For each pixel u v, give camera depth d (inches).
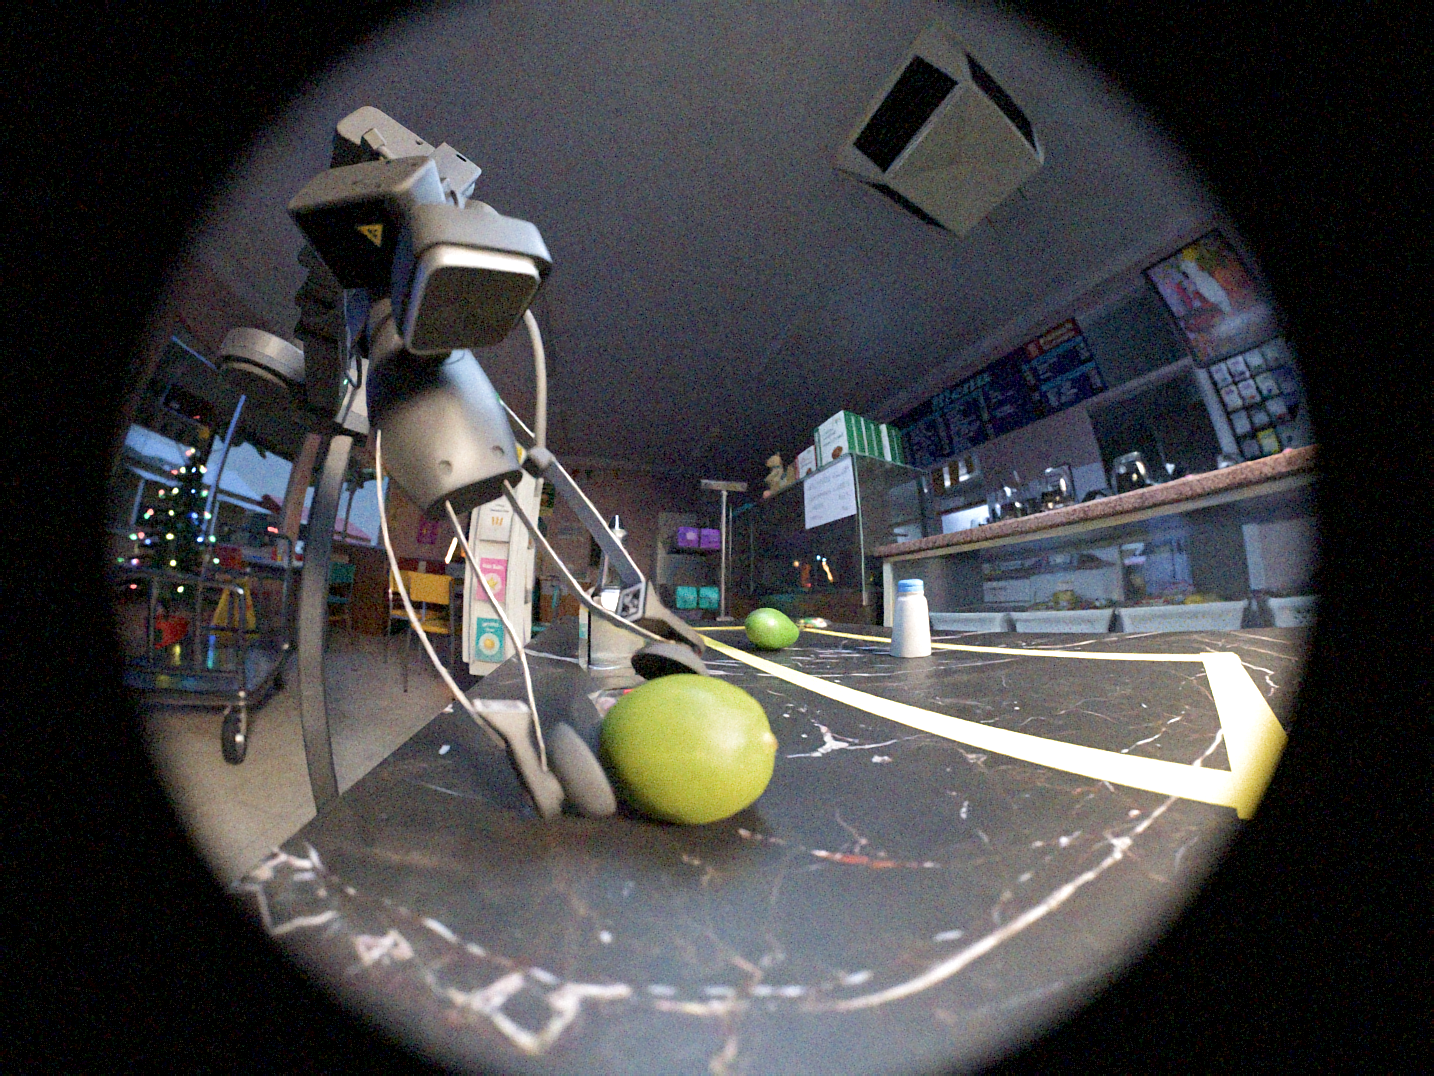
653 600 5.87
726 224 64.31
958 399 105.87
